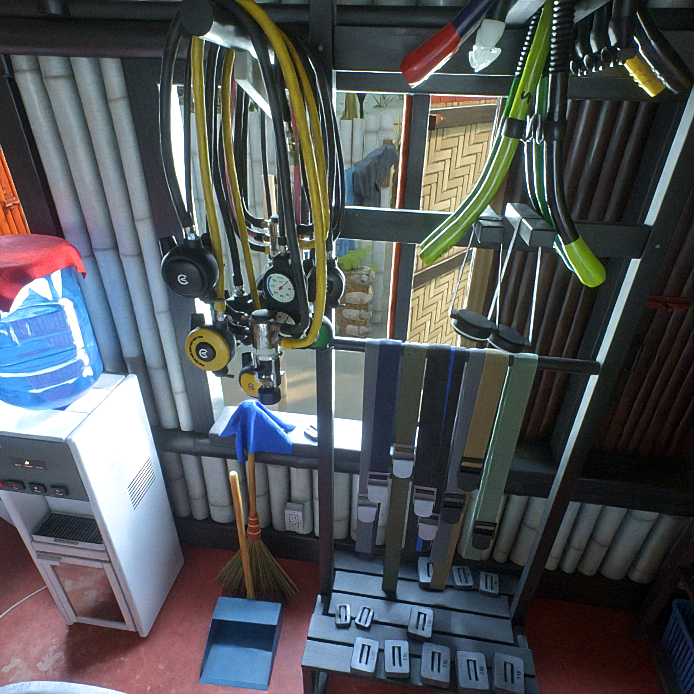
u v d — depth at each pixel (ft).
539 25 2.024
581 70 2.314
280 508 6.210
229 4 1.592
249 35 1.627
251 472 5.410
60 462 4.205
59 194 4.354
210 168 2.186
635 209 3.800
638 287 3.043
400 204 3.957
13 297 3.539
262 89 2.065
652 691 5.417
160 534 5.776
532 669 4.665
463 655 4.644
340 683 5.394
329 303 2.960
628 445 5.107
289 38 2.094
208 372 5.213
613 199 4.018
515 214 2.686
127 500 4.981
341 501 5.977
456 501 4.275
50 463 4.232
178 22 1.652
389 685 5.389
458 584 5.312
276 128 1.749
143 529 5.364
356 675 4.591
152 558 5.639
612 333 3.250
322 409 3.945
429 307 5.422
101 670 5.457
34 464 4.265
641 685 5.465
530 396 5.138
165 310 4.839
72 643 5.698
